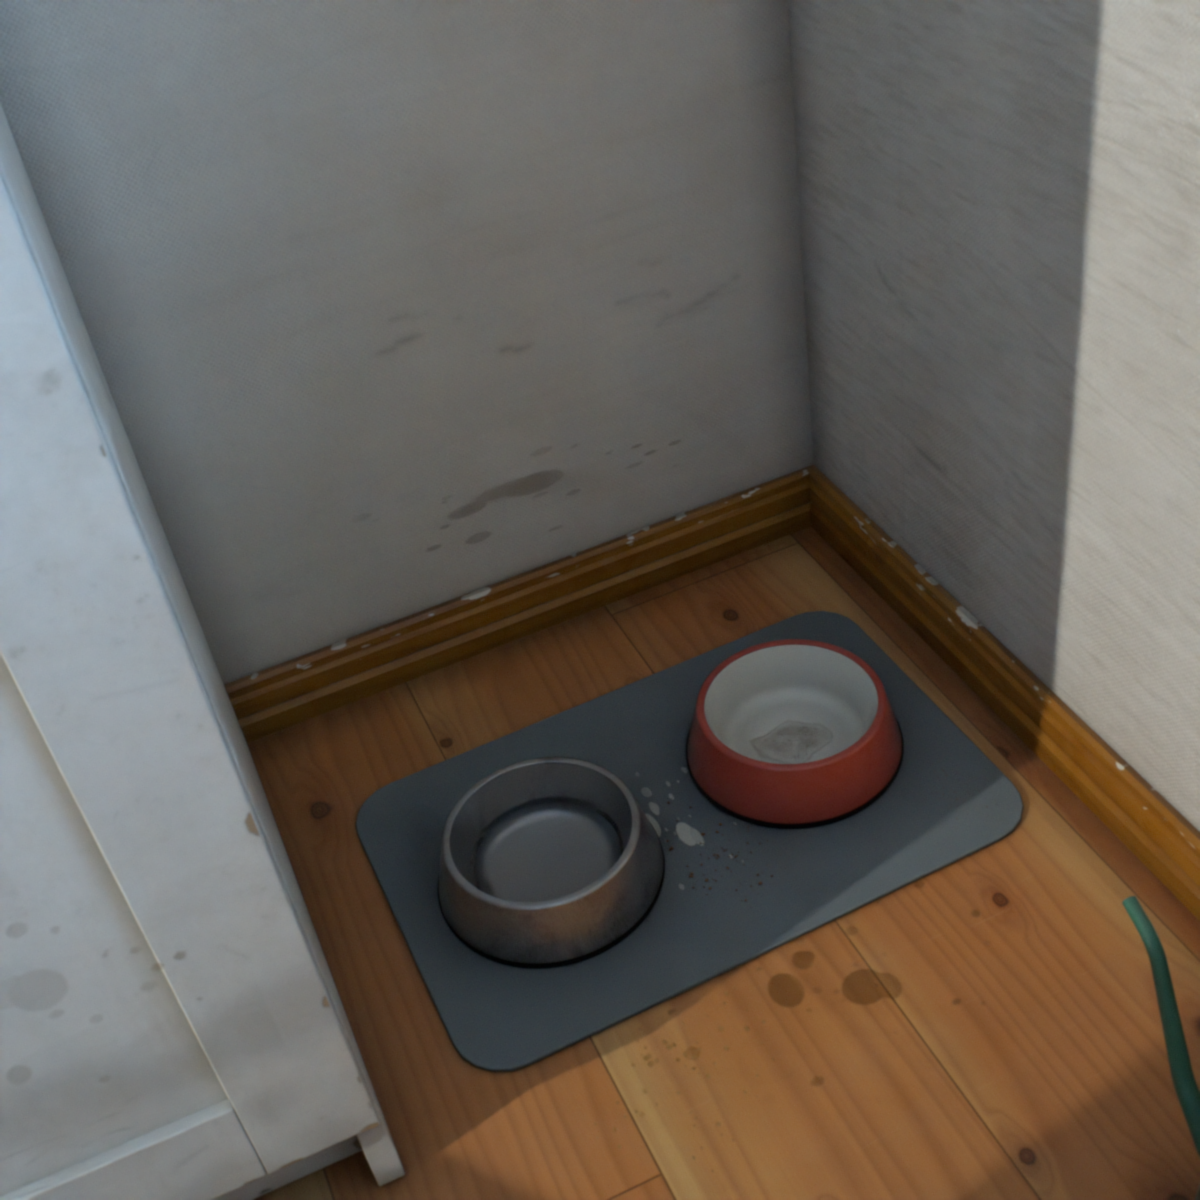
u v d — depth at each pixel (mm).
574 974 1061
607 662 1319
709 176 1201
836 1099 964
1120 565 998
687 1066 997
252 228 1071
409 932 1109
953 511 1189
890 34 1029
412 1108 997
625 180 1172
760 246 1256
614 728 1249
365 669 1310
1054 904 1060
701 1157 944
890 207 1113
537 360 1227
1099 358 939
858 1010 1013
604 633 1350
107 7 953
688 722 1243
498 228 1150
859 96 1097
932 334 1122
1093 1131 924
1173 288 851
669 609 1365
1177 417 888
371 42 1034
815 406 1362
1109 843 1095
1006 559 1137
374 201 1097
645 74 1131
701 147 1184
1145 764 1055
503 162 1122
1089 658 1076
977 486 1139
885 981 1029
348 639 1298
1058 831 1110
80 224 1019
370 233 1109
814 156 1195
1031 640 1145
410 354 1177
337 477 1209
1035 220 951
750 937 1067
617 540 1358
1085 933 1038
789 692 1239
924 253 1091
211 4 978
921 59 1005
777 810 1135
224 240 1067
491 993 1057
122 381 1092
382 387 1182
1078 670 1096
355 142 1068
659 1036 1017
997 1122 937
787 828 1140
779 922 1074
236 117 1024
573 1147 961
